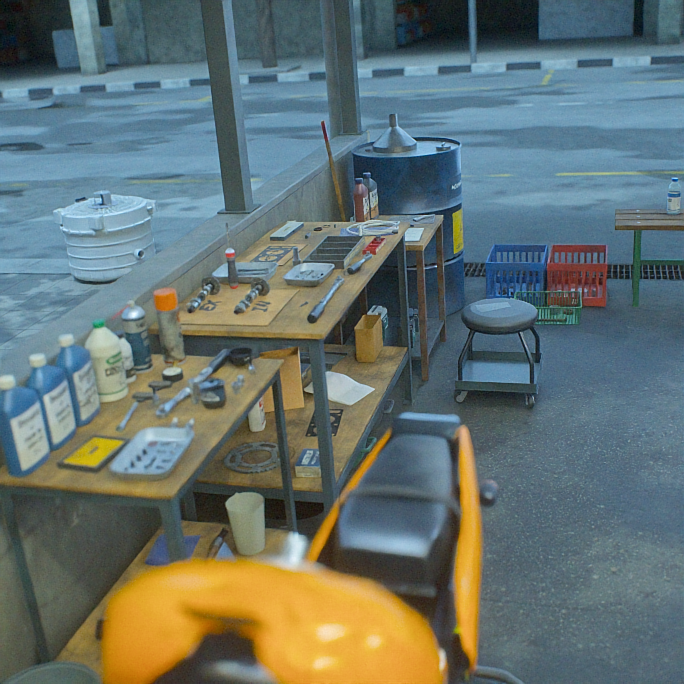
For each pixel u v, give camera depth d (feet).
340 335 14.110
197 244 10.929
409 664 2.989
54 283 20.308
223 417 7.586
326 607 2.988
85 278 19.920
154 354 9.695
